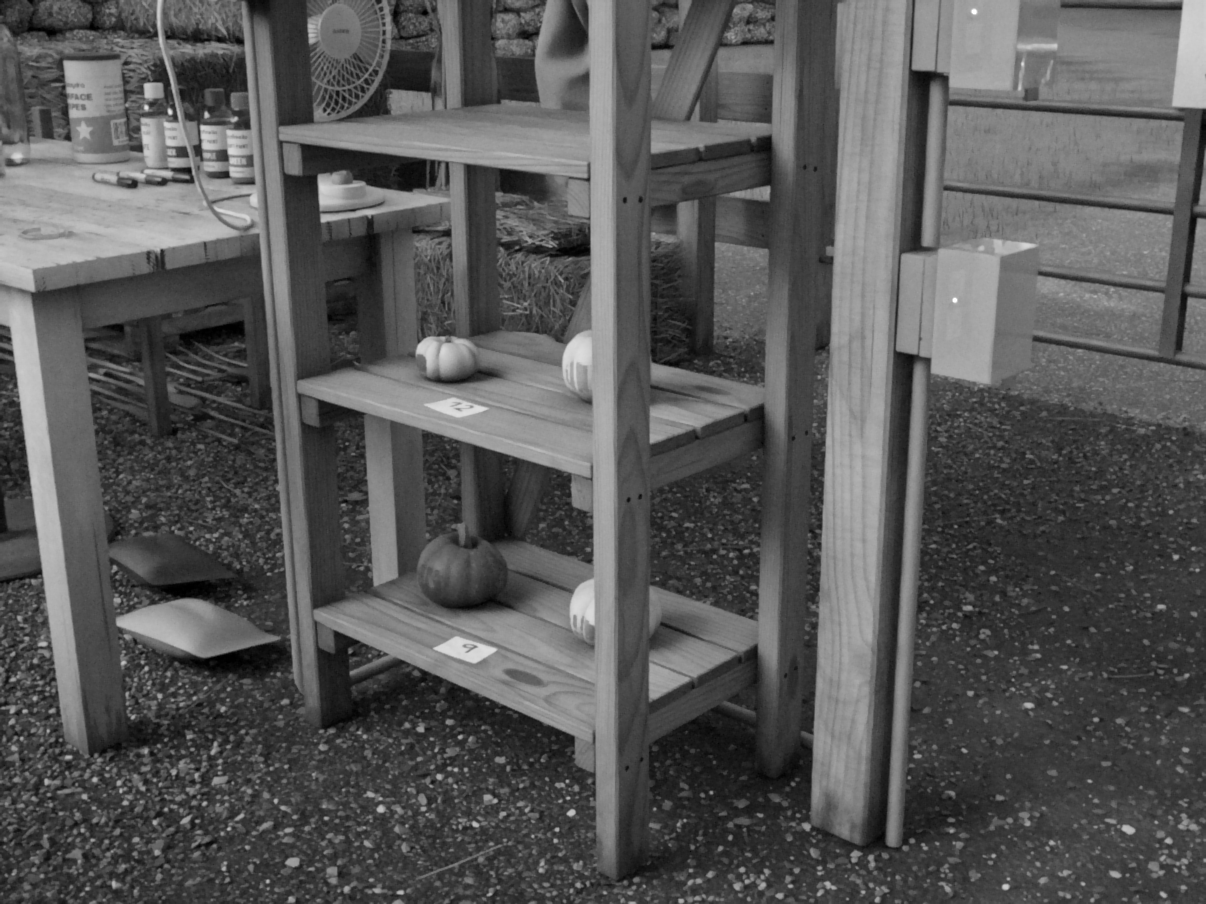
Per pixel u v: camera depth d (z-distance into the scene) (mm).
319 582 2274
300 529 2244
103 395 4103
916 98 1730
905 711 1963
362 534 3128
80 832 2081
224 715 2391
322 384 2141
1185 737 2310
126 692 2471
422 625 2217
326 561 2275
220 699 2446
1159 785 2179
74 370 2120
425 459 3581
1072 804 2133
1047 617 2723
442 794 2168
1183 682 2481
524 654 2129
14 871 1992
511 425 1953
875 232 1778
